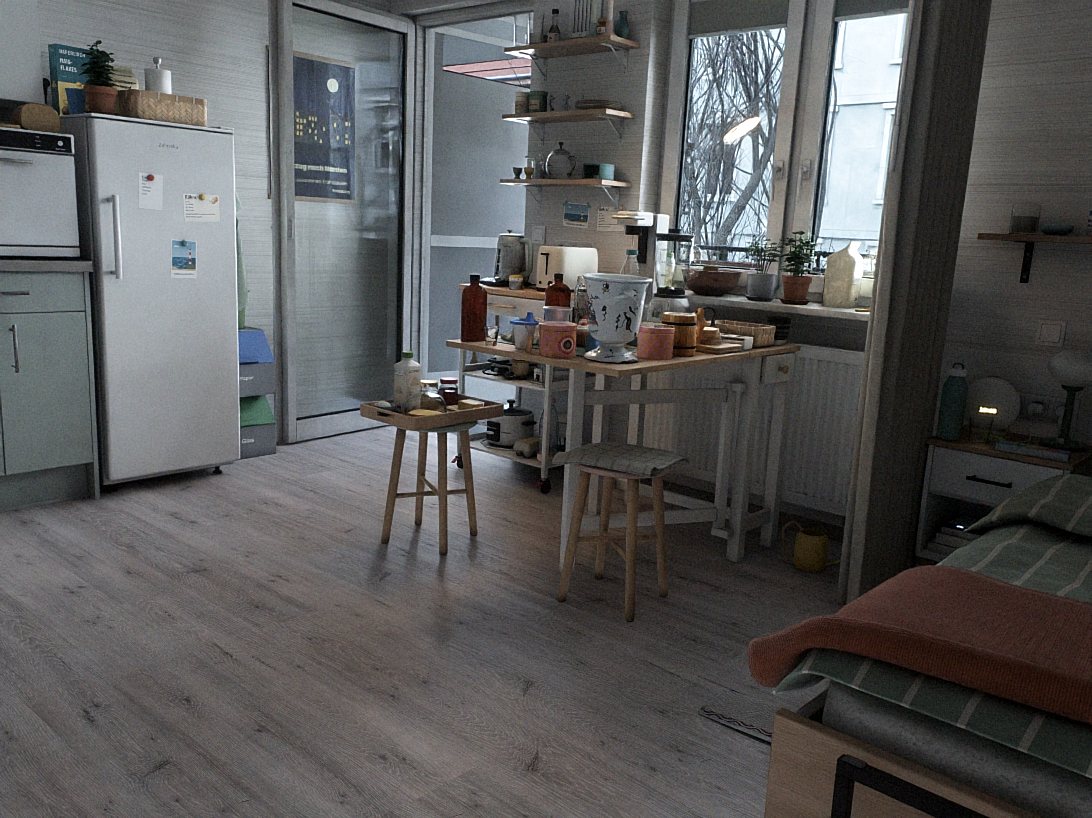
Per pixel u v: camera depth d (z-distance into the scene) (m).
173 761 1.932
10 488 3.428
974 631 1.446
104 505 3.542
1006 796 1.207
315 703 2.181
